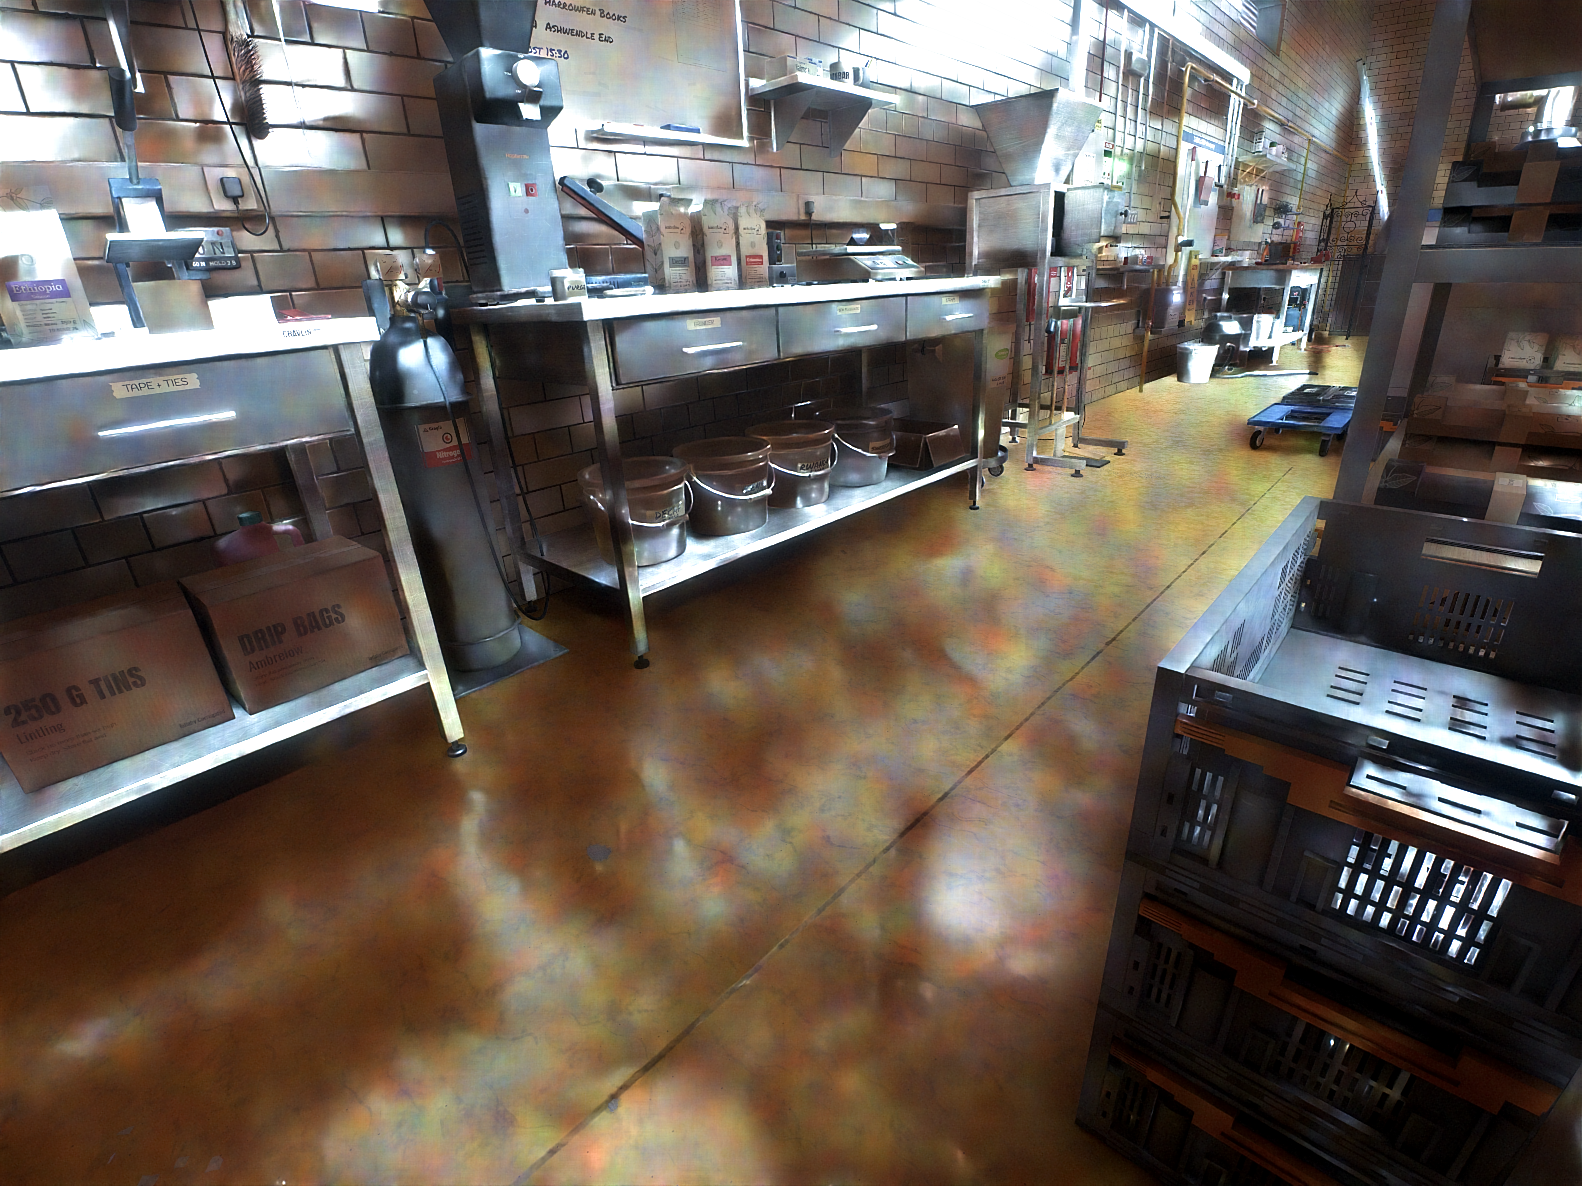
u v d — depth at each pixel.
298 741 1.654
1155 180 5.280
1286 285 6.627
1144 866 0.645
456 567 1.793
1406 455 1.447
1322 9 7.707
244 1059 0.937
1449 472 1.357
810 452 2.333
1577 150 1.158
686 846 1.285
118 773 1.184
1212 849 0.599
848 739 1.562
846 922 1.113
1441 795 0.689
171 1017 0.997
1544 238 0.976
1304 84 7.781
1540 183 0.958
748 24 2.432
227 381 1.111
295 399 1.185
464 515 1.765
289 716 1.333
